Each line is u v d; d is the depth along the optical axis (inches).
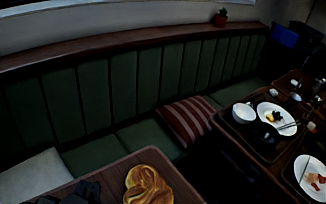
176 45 42.00
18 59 25.16
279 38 65.22
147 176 21.83
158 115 48.44
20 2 26.19
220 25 48.17
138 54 37.51
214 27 47.58
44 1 28.39
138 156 25.94
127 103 41.34
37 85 27.78
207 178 57.94
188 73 48.59
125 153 39.30
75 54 28.67
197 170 59.58
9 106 26.60
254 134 29.69
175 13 41.97
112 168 23.99
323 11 90.46
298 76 54.48
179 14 42.82
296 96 39.59
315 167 28.02
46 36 28.55
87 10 30.25
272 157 28.73
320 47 74.61
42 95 29.50
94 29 33.24
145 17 38.14
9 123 27.36
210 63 52.39
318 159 29.93
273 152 29.77
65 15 28.47
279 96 43.17
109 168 23.91
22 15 24.21
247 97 40.26
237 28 51.40
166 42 40.35
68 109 33.17
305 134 33.68
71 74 30.81
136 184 21.27
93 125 38.59
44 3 27.53
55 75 29.09
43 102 29.78
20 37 25.86
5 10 24.29
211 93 59.63
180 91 50.36
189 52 45.36
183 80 48.83
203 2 44.67
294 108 40.70
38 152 33.28
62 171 30.18
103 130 42.91
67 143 38.73
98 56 32.56
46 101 30.41
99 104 36.97
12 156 30.02
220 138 53.93
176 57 43.61
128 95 40.47
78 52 28.81
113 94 38.08
